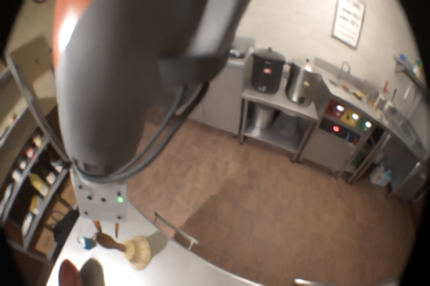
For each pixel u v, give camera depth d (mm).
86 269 188
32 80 396
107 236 163
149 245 269
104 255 231
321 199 1039
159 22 57
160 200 1204
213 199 1199
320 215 943
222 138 1672
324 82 849
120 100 73
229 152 1530
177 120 99
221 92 1277
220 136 1696
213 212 1121
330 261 650
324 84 848
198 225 1054
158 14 54
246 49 1079
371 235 574
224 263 848
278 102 1064
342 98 683
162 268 236
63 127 60
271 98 1105
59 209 719
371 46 535
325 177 1181
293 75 960
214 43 70
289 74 1022
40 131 595
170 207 1160
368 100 706
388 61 425
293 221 976
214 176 1350
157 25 57
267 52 988
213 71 85
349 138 806
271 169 1346
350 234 712
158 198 1217
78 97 54
